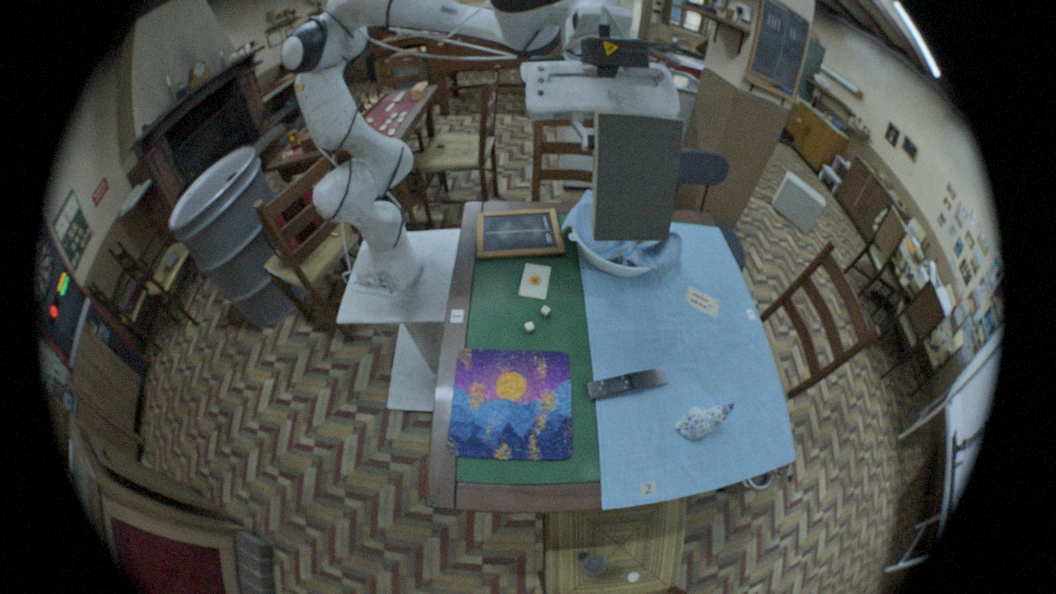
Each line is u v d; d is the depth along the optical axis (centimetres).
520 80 373.3
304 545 85.5
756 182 146.8
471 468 51.2
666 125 31.2
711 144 139.4
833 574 46.6
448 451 52.8
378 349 145.2
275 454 109.3
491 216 87.6
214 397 120.6
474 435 54.6
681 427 53.1
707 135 141.6
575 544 63.4
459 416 56.6
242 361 136.2
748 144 127.9
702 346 64.5
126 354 91.9
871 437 94.8
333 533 92.3
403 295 85.3
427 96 152.8
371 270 80.2
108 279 79.9
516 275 76.4
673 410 56.5
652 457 51.3
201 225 88.2
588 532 65.2
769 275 173.9
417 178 161.9
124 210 82.1
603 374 61.6
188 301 160.4
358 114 54.0
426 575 86.6
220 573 44.8
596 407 57.8
